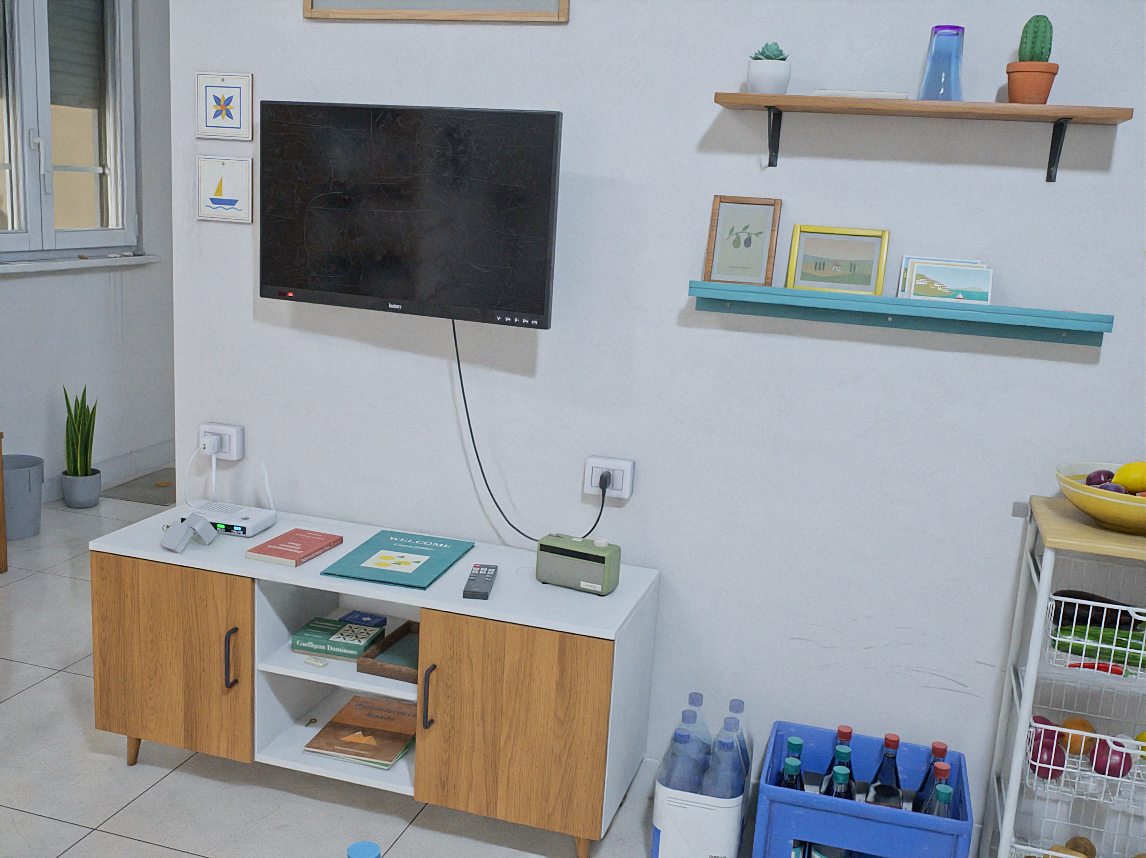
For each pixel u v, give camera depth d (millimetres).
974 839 2461
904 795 2499
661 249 2433
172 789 2579
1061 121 2089
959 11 2183
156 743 2778
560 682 2236
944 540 2373
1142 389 2212
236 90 2642
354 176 2475
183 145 2719
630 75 2385
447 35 2483
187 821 2458
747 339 2415
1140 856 2267
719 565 2525
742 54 2312
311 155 2508
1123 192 2159
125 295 4948
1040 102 2074
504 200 2347
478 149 2350
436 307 2452
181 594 2460
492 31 2452
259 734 2506
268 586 2469
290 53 2596
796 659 2513
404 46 2515
